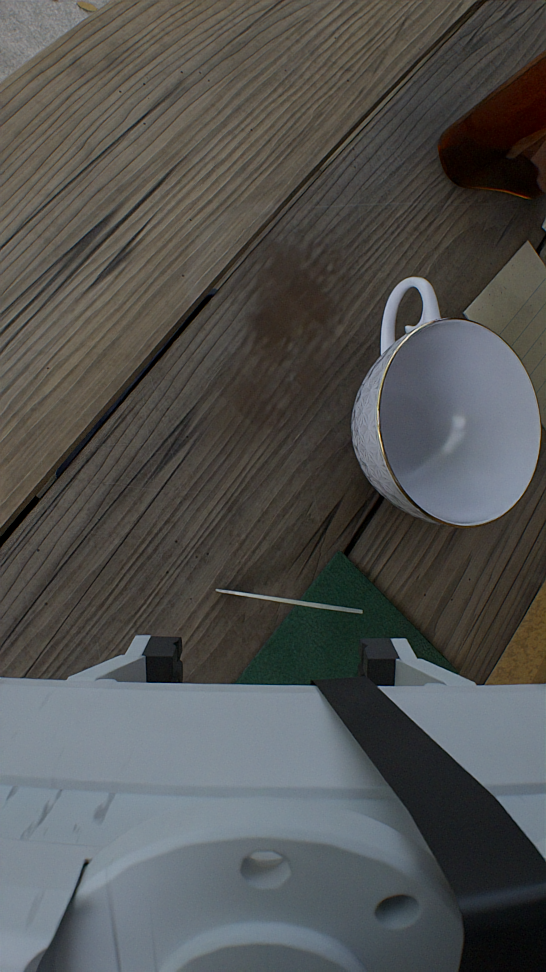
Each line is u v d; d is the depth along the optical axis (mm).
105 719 118
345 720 109
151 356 270
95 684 133
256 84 294
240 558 283
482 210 354
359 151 319
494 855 66
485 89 362
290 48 304
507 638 348
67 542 252
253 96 293
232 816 72
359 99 320
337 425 306
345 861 69
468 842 68
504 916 59
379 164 324
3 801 95
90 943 74
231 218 286
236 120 289
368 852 70
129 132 267
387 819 92
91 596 255
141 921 72
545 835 86
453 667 326
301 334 300
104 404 259
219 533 279
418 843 86
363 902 71
